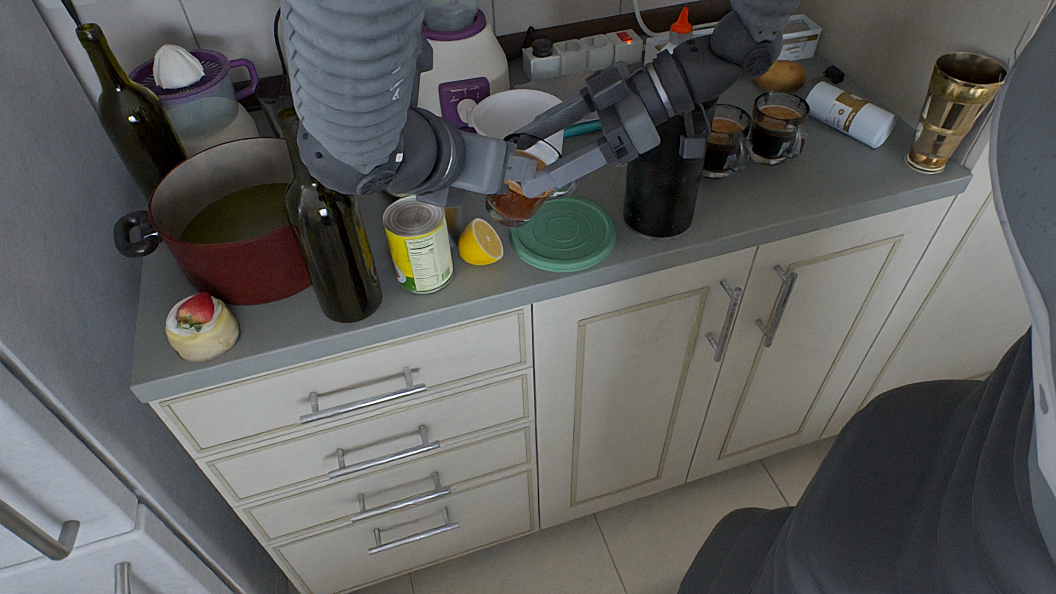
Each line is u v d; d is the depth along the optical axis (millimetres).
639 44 1235
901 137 1077
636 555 1535
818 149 1062
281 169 959
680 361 1145
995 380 520
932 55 1030
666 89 690
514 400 1072
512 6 1226
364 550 1278
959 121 934
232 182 956
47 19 1017
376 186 468
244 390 862
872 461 591
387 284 887
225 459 947
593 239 921
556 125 781
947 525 446
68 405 771
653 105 697
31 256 773
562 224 943
